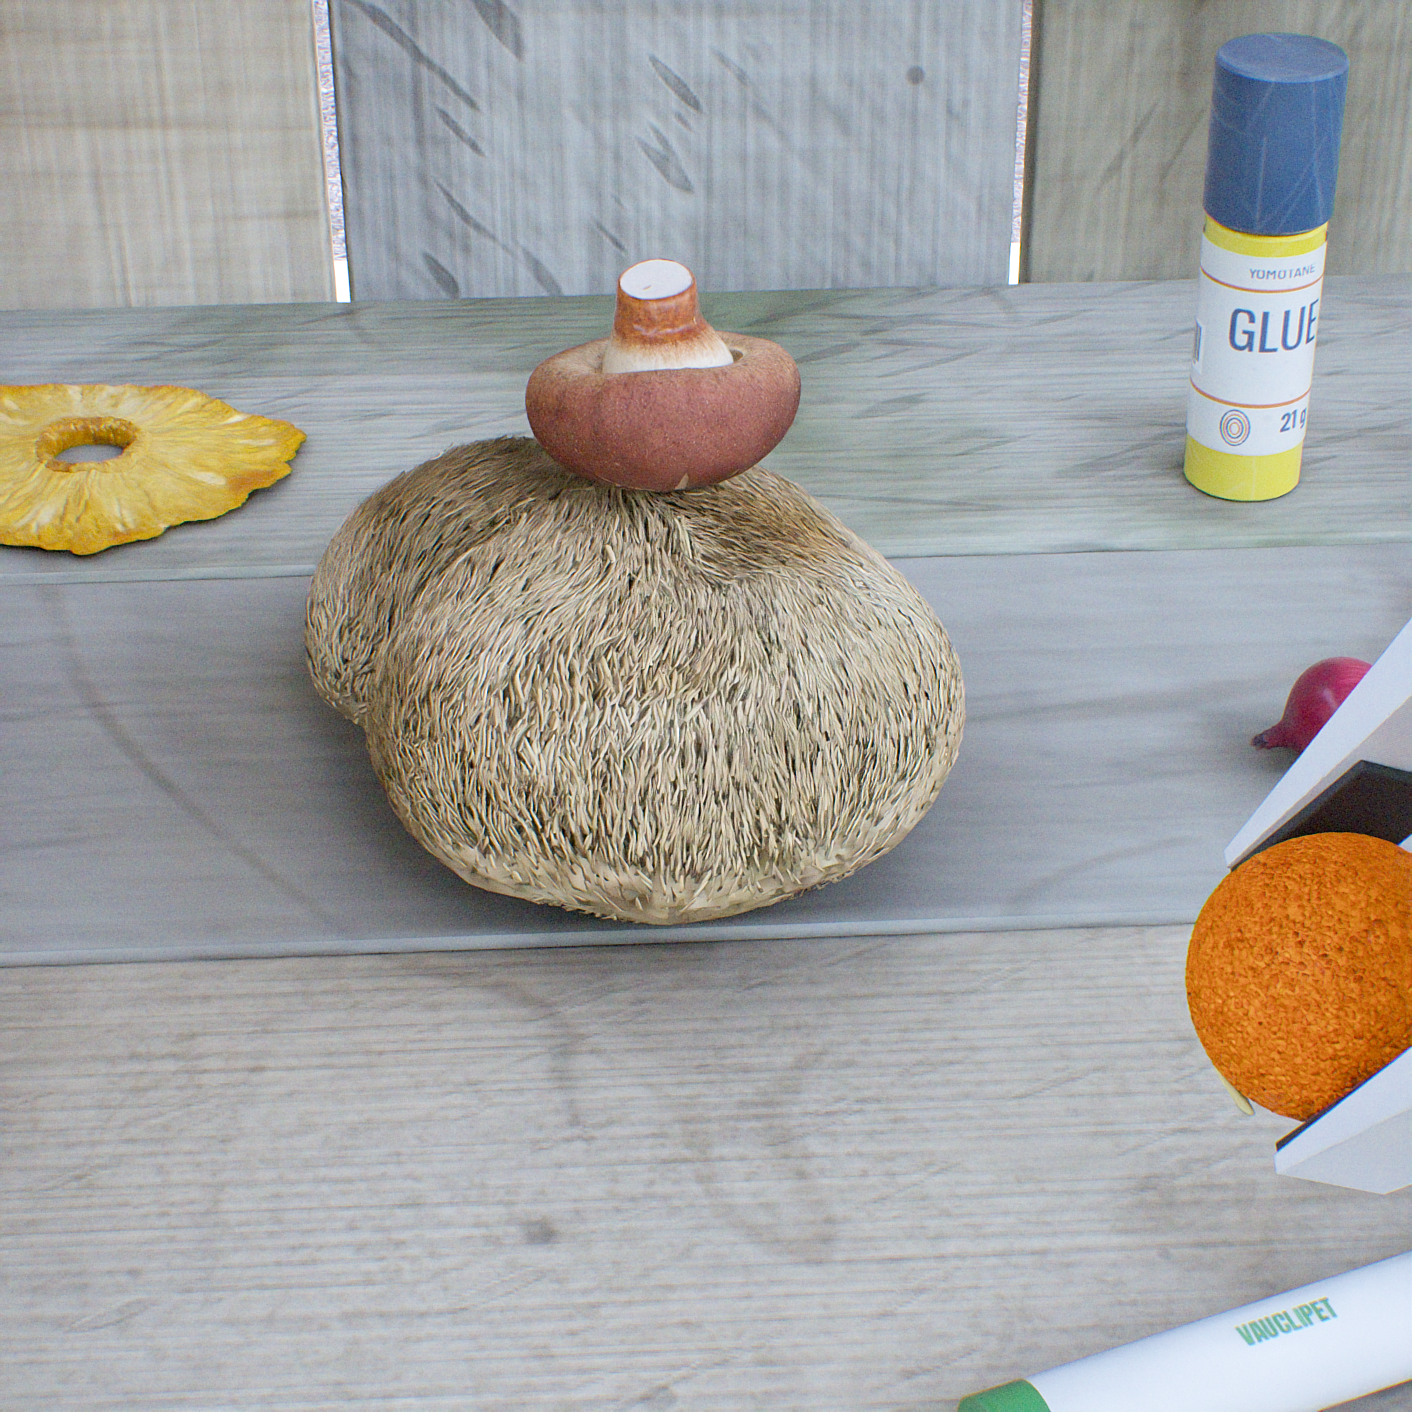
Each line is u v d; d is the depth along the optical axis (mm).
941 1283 480
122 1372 464
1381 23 771
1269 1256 484
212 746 610
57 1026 535
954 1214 493
